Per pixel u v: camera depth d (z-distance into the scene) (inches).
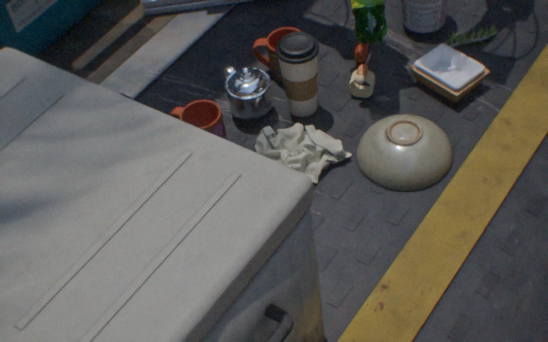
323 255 58.88
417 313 54.79
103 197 43.89
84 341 38.11
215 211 42.50
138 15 79.53
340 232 60.12
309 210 45.27
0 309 39.82
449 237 58.56
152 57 75.20
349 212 61.25
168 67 74.20
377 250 58.70
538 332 54.86
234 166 44.42
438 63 69.40
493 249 57.90
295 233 44.28
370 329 54.36
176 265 40.50
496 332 54.54
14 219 43.50
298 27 75.96
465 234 58.59
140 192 43.87
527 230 59.09
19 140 47.40
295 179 43.38
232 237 41.29
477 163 62.79
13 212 43.83
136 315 38.83
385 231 59.78
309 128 64.50
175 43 76.19
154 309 38.95
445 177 62.53
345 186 62.87
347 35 74.52
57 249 41.89
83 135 47.15
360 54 70.99
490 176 61.83
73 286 40.29
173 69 73.84
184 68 73.78
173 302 39.10
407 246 58.41
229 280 39.96
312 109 67.87
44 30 76.42
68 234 42.47
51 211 43.61
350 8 77.02
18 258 41.76
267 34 75.74
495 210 59.71
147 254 41.12
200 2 78.79
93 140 46.80
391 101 68.44
